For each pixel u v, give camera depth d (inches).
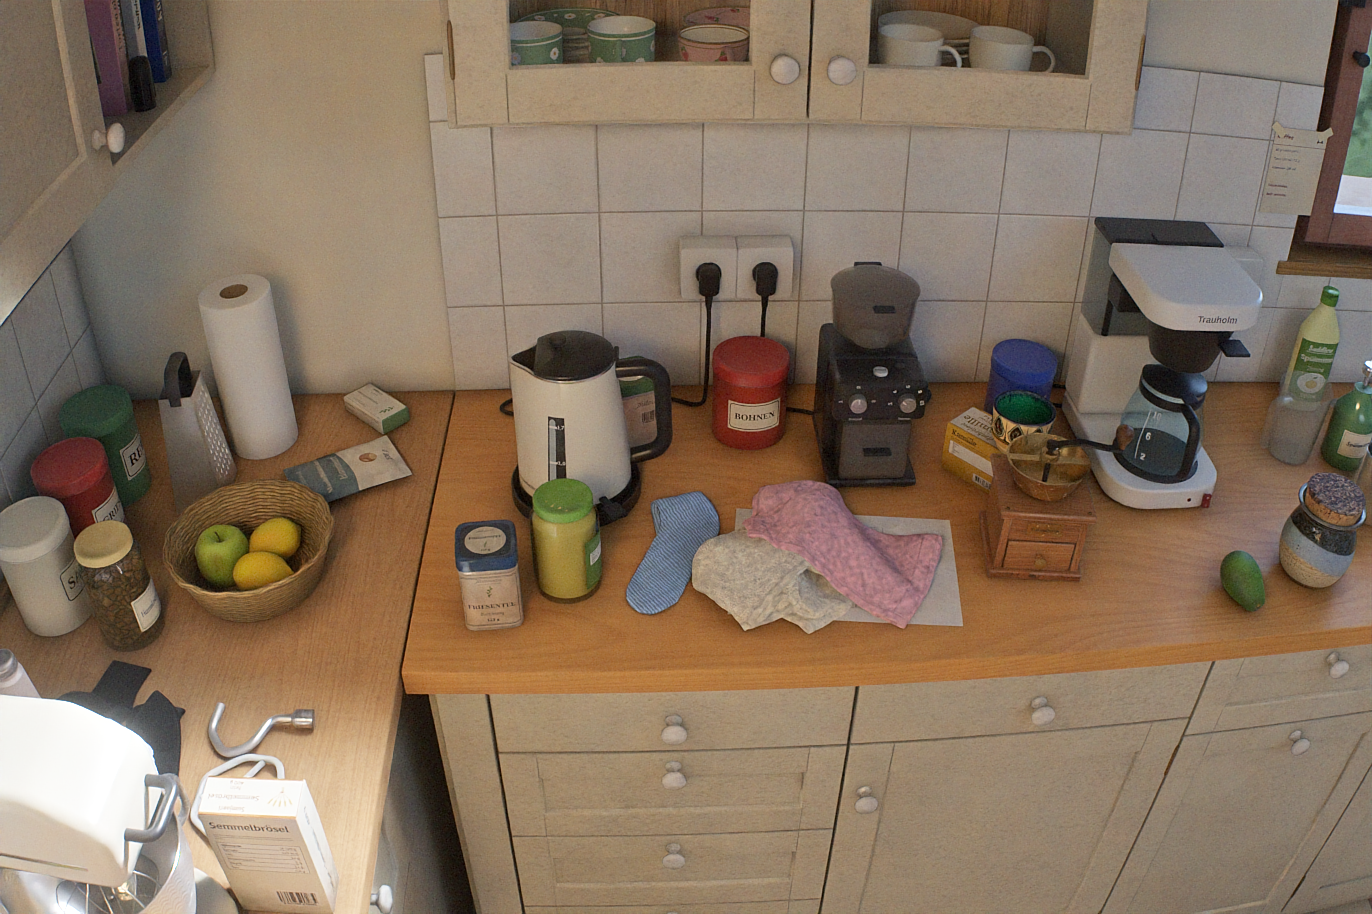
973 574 60.57
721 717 58.51
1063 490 57.49
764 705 58.10
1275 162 66.17
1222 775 64.43
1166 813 65.77
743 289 69.14
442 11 49.08
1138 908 72.70
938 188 67.47
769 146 65.82
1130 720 60.30
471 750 59.58
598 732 58.92
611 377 61.04
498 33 49.04
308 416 72.43
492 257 69.35
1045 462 58.60
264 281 65.40
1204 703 59.93
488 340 72.60
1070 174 66.94
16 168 38.84
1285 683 59.92
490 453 69.24
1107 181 67.19
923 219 68.62
